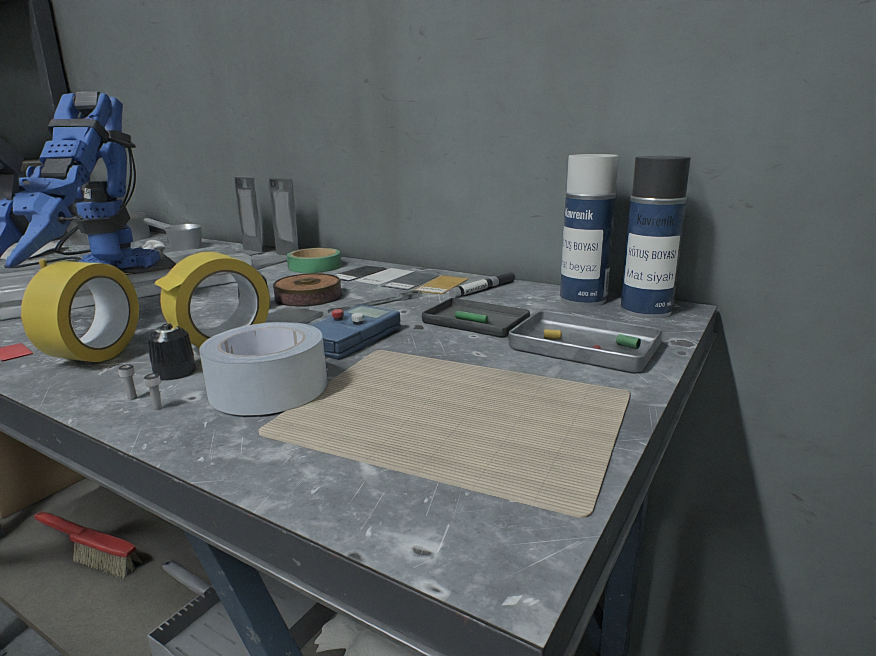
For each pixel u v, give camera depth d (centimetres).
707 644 96.6
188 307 61.9
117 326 66.6
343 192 109.4
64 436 51.3
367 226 108.7
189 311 62.1
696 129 75.3
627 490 41.3
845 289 71.8
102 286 65.9
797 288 74.5
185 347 59.1
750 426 82.7
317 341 53.9
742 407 82.5
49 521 125.1
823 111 67.8
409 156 99.4
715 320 81.0
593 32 78.4
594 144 82.6
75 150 71.5
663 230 70.8
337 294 85.1
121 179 79.7
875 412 73.9
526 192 90.2
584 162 74.1
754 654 92.6
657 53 75.1
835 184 69.2
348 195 109.0
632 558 87.8
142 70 129.6
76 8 135.6
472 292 86.4
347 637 95.4
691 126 75.5
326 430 48.2
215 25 114.1
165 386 57.6
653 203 70.2
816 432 78.3
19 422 56.1
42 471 164.2
